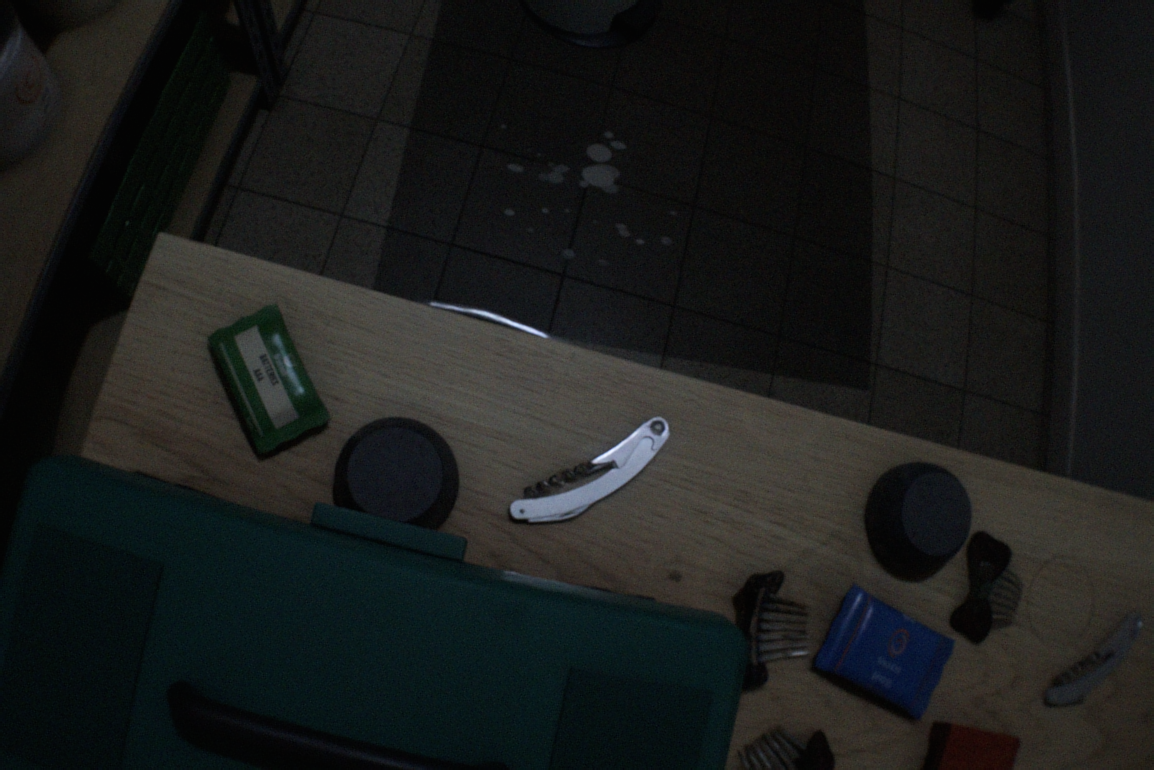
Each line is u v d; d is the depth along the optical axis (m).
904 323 1.560
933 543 0.545
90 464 0.403
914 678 0.534
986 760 0.513
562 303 1.491
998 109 1.745
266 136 1.517
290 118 1.533
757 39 1.705
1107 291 1.457
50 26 0.957
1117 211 1.469
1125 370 1.350
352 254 1.472
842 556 0.572
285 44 1.576
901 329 1.556
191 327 0.565
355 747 0.335
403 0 1.633
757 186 1.603
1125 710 0.558
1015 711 0.551
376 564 0.386
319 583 0.380
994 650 0.563
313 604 0.377
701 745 0.376
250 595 0.375
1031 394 1.553
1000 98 1.756
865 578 0.569
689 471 0.577
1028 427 1.532
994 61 1.787
